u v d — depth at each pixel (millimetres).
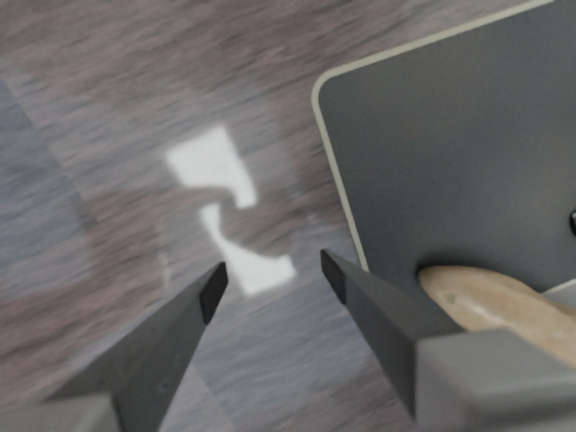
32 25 113
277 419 171
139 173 131
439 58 136
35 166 124
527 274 171
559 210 164
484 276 132
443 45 135
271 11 124
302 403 171
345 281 72
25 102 119
